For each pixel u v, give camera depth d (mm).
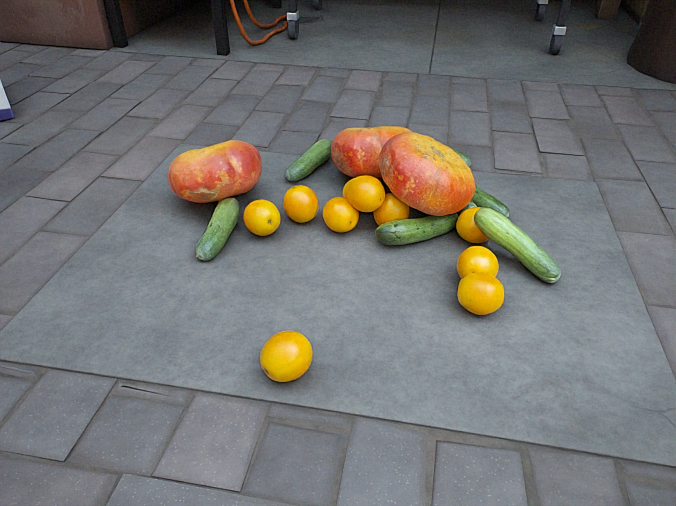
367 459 636
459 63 1792
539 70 1742
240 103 1500
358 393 711
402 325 813
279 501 599
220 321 815
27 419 676
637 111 1484
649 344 789
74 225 1015
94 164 1206
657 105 1516
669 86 1633
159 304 844
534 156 1263
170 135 1331
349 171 1090
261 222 949
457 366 750
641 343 790
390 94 1571
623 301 862
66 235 993
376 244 977
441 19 2236
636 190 1142
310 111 1464
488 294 794
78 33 1842
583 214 1065
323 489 608
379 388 718
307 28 2108
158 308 837
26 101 1487
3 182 1139
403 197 933
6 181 1143
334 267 922
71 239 979
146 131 1354
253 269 916
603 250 971
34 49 1850
